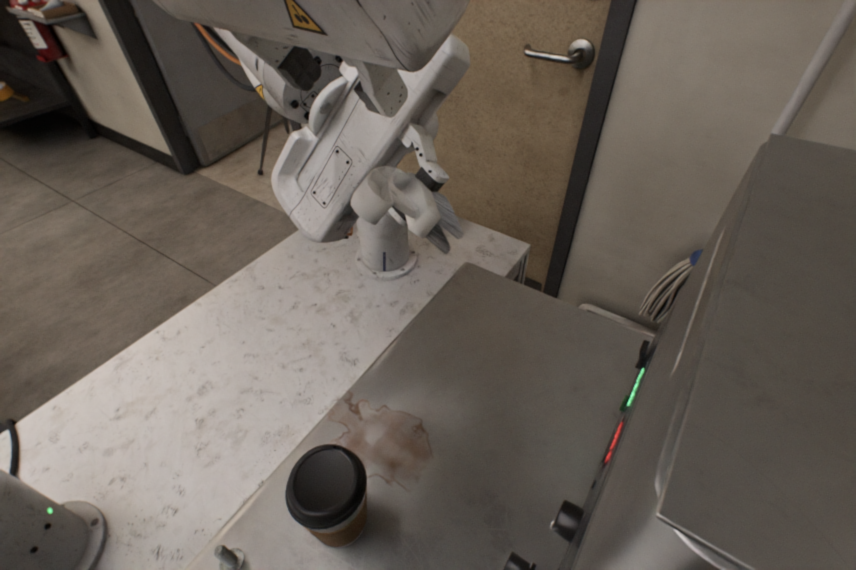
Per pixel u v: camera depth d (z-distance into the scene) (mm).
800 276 230
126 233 2240
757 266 235
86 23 2205
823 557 141
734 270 234
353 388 548
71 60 2573
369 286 856
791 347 198
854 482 157
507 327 613
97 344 1744
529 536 429
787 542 144
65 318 1843
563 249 1400
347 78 344
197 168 2683
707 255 340
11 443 634
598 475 405
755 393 182
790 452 165
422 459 483
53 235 2235
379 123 337
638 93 1027
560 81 1162
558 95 1186
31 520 466
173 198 2458
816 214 267
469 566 412
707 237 1135
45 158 2781
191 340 768
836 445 167
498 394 539
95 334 1780
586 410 522
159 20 2198
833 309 214
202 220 2311
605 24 977
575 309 635
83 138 2967
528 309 636
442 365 569
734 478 158
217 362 735
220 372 721
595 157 1173
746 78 904
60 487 597
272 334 775
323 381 706
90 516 561
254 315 807
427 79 313
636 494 182
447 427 509
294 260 913
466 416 518
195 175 2627
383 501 453
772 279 228
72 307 1886
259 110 2892
